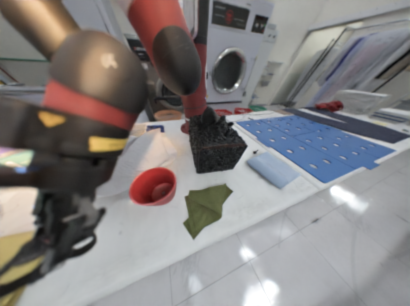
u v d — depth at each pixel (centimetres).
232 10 113.8
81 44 9.3
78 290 16.4
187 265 68.6
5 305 14.4
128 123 14.0
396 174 142.5
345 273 68.8
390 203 108.9
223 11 112.3
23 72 166.4
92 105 10.3
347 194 115.1
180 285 62.2
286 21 223.7
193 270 67.1
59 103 9.4
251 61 157.8
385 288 64.6
